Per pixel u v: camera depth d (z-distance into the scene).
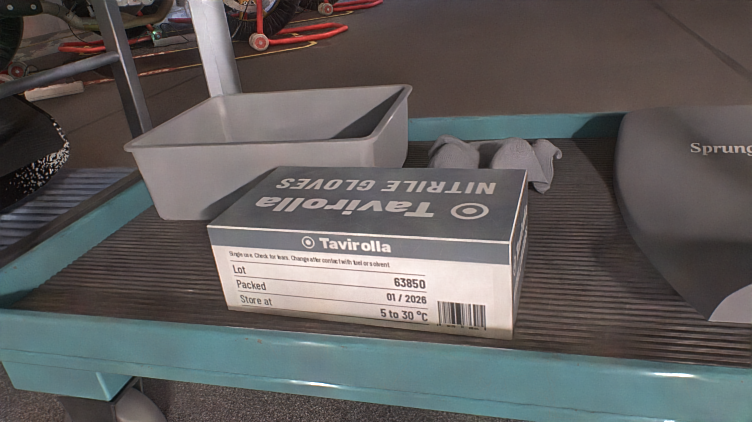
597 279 0.436
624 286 0.422
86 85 2.595
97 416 0.505
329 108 0.726
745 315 0.341
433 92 1.784
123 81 0.872
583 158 0.656
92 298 0.492
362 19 3.754
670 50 1.948
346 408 0.602
